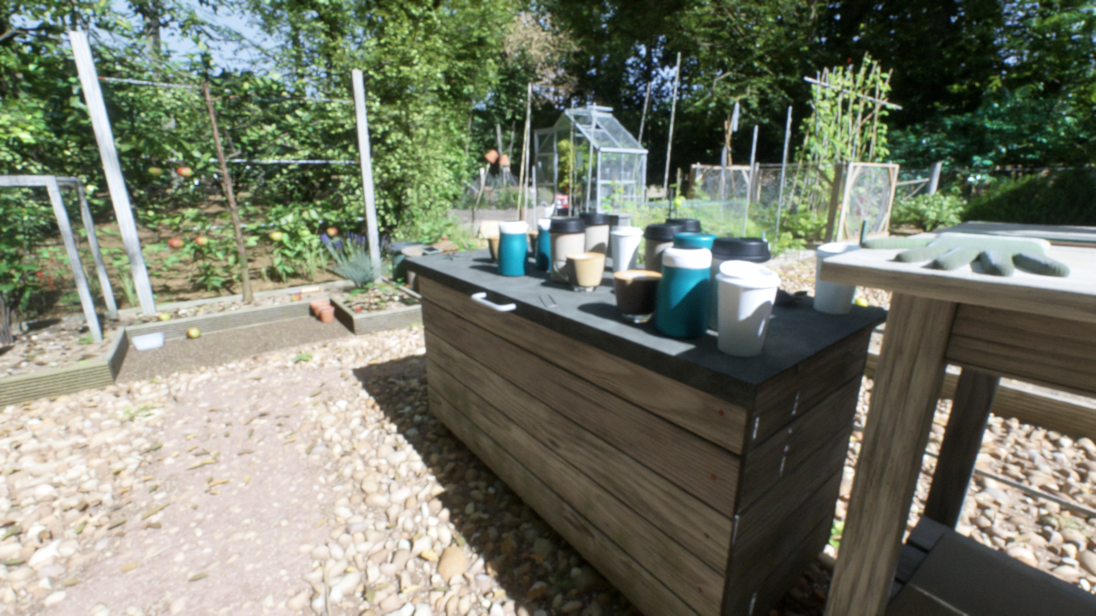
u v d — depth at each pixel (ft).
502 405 3.650
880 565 1.507
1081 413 4.723
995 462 4.420
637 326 2.406
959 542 2.447
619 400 2.516
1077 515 3.702
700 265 2.118
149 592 3.030
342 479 4.250
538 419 3.242
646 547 2.539
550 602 2.998
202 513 3.731
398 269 10.857
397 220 15.930
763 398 1.961
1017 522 3.628
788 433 2.232
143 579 3.129
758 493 2.158
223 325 8.357
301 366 6.744
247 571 3.186
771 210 19.314
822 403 2.450
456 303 4.025
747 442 1.960
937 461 2.592
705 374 1.887
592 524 2.932
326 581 3.068
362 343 7.795
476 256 4.645
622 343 2.256
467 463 4.506
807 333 2.271
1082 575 3.153
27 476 4.302
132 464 4.474
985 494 3.928
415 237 17.150
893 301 1.356
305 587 3.098
